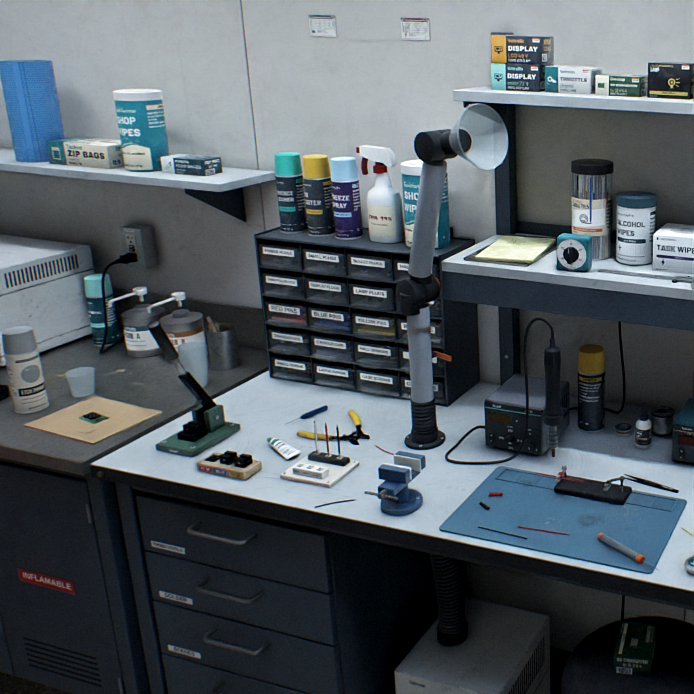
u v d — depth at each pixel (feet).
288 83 7.118
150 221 7.938
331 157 7.189
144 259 7.884
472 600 7.042
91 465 5.836
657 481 5.824
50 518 6.333
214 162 7.158
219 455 5.756
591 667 5.383
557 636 7.861
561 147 6.572
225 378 7.256
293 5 6.910
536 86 5.936
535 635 6.663
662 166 6.381
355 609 6.030
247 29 7.093
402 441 6.272
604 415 6.532
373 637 6.294
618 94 5.799
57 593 6.545
